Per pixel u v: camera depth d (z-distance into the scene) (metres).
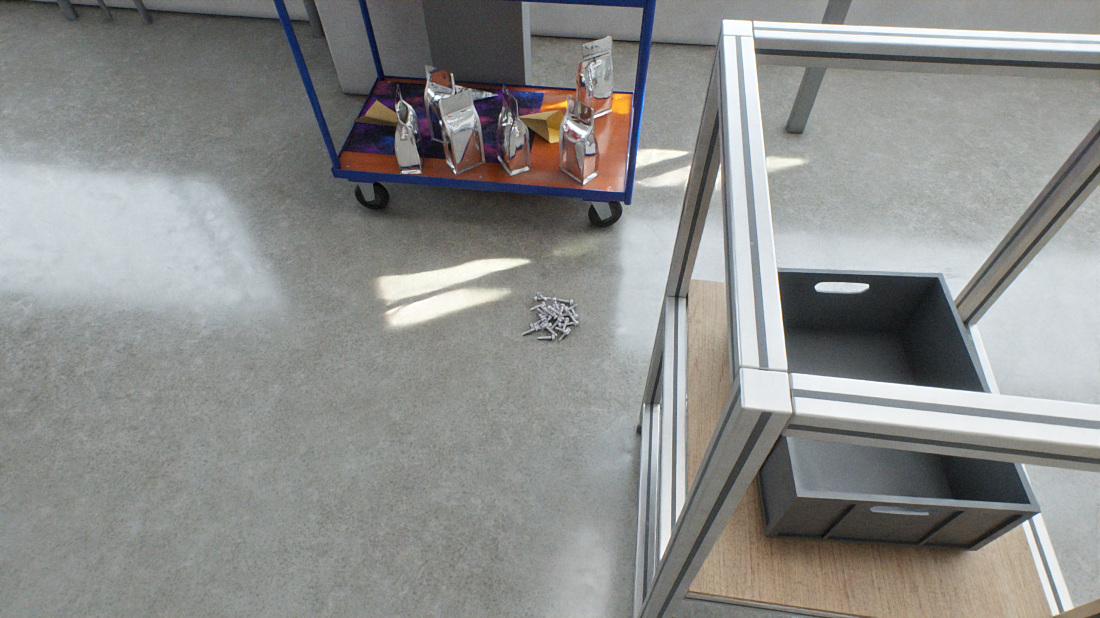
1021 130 2.531
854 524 0.917
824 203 2.304
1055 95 2.661
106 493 1.687
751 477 0.610
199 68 2.872
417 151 2.071
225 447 1.760
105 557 1.588
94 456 1.750
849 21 2.768
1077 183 0.958
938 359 1.051
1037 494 1.653
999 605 0.918
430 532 1.611
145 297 2.083
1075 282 2.068
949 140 2.503
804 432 0.530
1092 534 1.592
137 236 2.249
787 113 2.624
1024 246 1.064
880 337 1.179
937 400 0.516
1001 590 0.930
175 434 1.786
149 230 2.266
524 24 2.260
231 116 2.659
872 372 1.134
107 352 1.955
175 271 2.149
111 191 2.390
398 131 2.004
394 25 2.459
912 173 2.392
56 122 2.643
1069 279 2.076
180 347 1.963
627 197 2.064
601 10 2.866
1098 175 0.944
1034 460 0.517
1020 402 0.514
